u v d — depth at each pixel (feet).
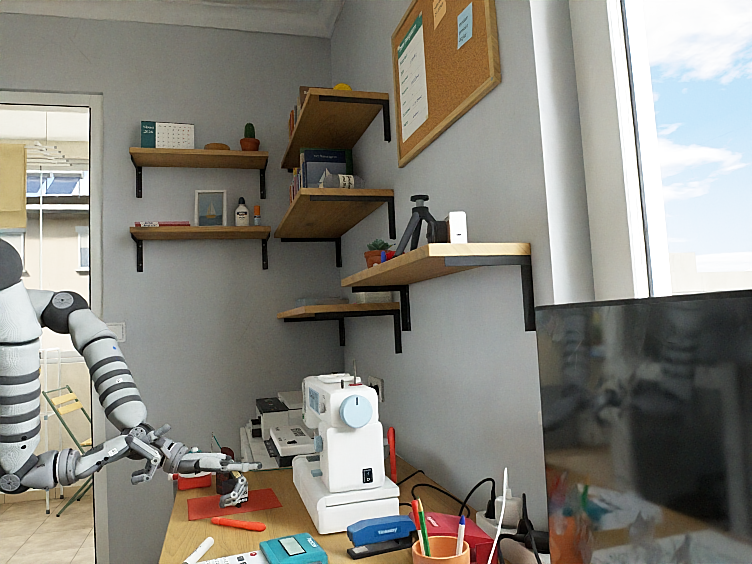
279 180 8.367
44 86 7.572
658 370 1.571
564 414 2.015
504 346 3.662
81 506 12.013
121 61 7.887
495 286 3.762
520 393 3.478
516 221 3.475
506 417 3.655
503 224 3.635
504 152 3.595
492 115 3.735
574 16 3.262
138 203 7.783
